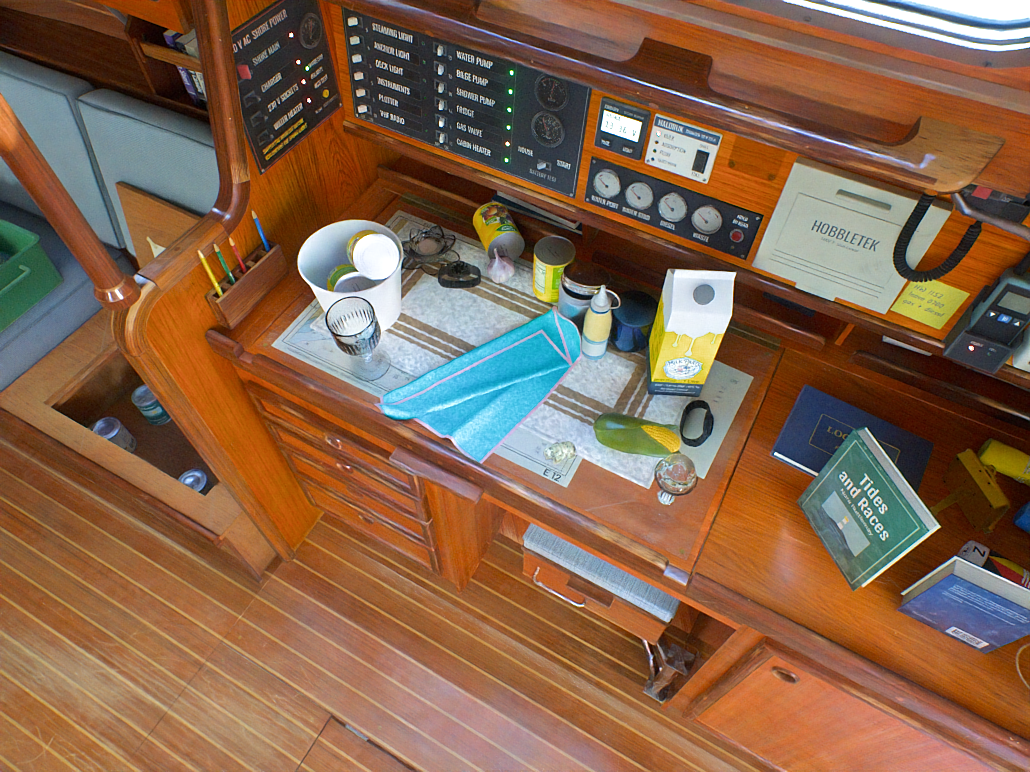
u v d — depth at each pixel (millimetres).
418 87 1224
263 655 1765
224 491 1672
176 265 1124
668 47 666
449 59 1156
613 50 722
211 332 1255
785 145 637
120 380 2128
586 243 1410
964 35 499
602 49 730
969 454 1036
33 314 1831
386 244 1160
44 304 1850
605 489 1115
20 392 1827
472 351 1251
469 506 1571
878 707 1006
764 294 1345
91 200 1859
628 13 648
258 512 1646
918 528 857
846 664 956
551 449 1112
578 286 1194
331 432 1308
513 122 1176
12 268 1743
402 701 1707
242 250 1258
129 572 1883
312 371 1241
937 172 596
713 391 1226
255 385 1364
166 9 1039
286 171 1277
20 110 1743
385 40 1193
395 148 1334
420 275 1368
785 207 1015
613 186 1161
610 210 1196
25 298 1807
